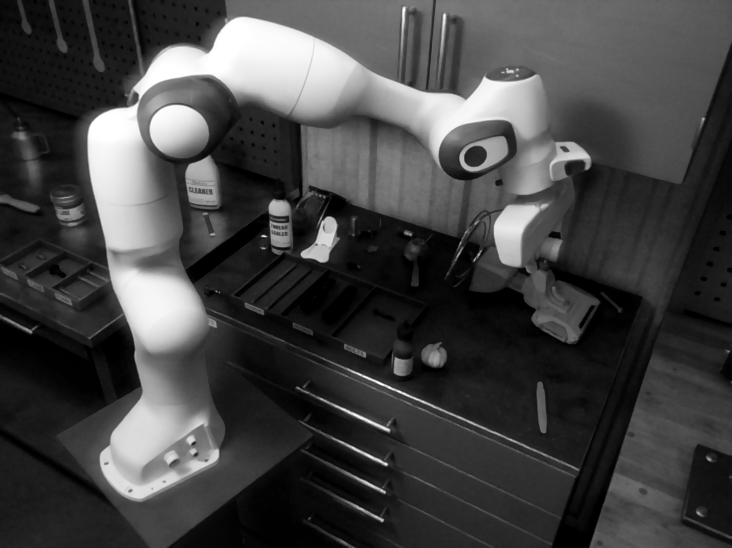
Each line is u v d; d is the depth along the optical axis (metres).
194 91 0.757
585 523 1.974
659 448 1.140
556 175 0.963
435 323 1.393
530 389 1.245
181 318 0.928
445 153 0.911
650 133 1.008
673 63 0.942
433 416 1.222
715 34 0.897
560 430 1.167
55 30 1.994
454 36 1.086
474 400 1.219
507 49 1.053
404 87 0.972
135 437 1.113
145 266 0.994
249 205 1.767
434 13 1.092
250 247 1.606
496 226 0.989
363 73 0.879
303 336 1.350
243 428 1.240
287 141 1.751
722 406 1.223
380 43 1.161
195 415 1.131
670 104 0.972
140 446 1.105
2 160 1.943
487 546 1.346
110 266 1.000
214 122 0.774
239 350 1.439
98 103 2.070
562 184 1.051
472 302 1.454
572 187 1.080
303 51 0.804
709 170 1.283
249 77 0.797
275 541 1.842
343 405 1.348
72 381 2.184
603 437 1.792
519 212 0.990
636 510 1.040
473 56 1.087
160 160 0.866
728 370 1.233
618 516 1.031
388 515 1.476
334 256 1.584
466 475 1.262
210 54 0.815
